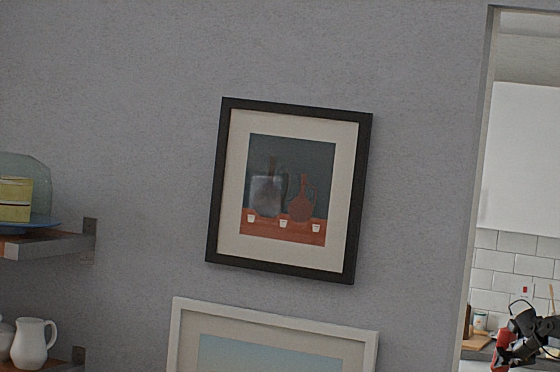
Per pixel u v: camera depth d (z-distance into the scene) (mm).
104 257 2485
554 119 5753
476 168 2297
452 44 2247
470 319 6227
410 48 2272
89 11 2488
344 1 2312
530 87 5787
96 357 2496
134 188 2460
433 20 2257
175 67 2426
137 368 2466
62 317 2521
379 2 2290
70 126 2506
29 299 2547
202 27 2406
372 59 2296
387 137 2289
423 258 2271
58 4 2512
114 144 2473
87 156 2494
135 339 2466
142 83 2451
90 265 2493
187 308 2397
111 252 2480
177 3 2423
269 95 2363
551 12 2237
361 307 2311
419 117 2269
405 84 2276
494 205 5852
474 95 2235
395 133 2284
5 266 2565
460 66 2243
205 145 2408
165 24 2432
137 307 2463
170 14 2428
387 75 2287
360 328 2312
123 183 2468
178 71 2424
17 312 2557
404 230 2282
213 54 2400
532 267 6121
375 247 2300
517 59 6136
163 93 2436
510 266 6157
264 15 2364
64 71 2509
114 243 2477
